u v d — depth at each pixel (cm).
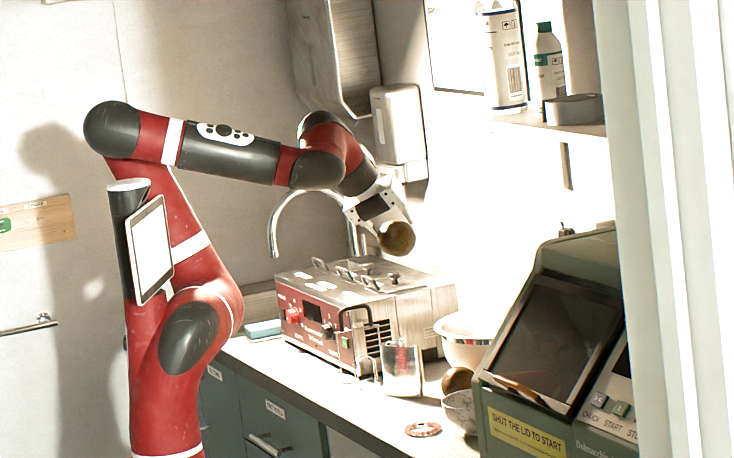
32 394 475.6
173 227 348.5
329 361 398.3
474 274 426.6
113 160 350.8
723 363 151.8
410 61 439.6
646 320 162.2
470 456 320.9
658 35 151.4
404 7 437.2
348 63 453.1
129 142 331.6
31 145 467.8
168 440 334.8
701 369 155.2
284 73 485.5
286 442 397.1
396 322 380.8
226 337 337.6
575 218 368.5
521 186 397.3
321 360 400.1
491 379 300.6
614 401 270.1
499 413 300.0
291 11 472.7
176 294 339.6
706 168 149.0
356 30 452.7
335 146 335.8
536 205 392.3
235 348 421.9
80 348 477.9
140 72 473.9
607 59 160.4
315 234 493.5
